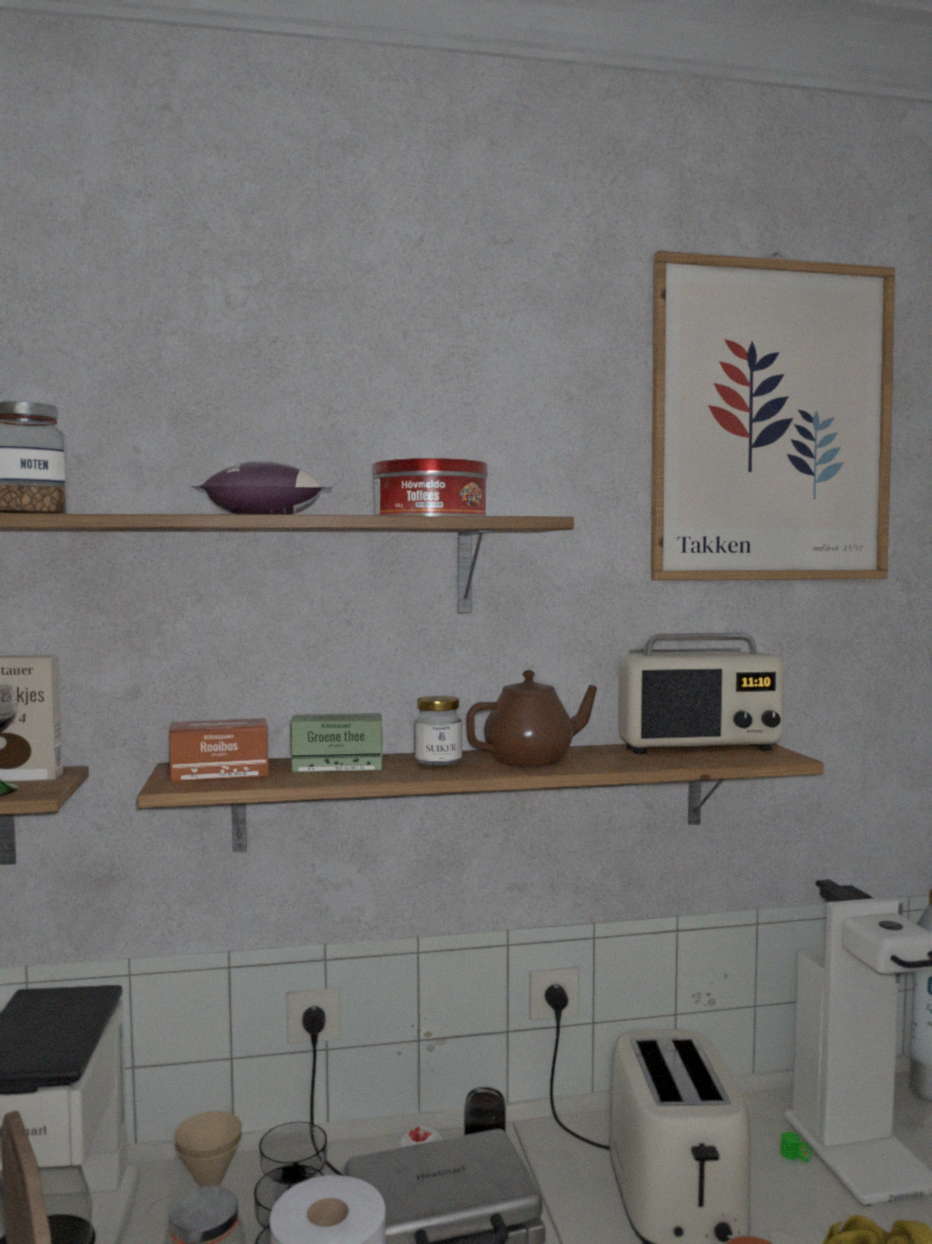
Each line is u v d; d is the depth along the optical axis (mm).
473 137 1457
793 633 1620
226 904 1468
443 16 1412
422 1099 1545
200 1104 1475
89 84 1348
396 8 1397
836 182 1577
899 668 1664
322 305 1432
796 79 1540
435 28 1414
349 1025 1512
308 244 1422
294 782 1307
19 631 1383
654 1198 1253
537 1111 1575
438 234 1458
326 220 1424
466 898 1542
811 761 1431
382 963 1515
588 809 1571
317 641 1467
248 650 1448
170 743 1302
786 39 1507
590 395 1522
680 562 1561
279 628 1454
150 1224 1315
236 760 1327
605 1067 1603
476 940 1543
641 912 1603
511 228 1479
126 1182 1345
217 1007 1470
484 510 1360
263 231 1408
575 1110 1588
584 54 1470
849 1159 1424
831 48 1526
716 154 1534
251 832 1468
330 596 1466
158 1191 1385
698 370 1543
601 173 1500
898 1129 1530
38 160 1342
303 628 1461
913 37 1528
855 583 1636
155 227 1379
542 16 1435
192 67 1373
